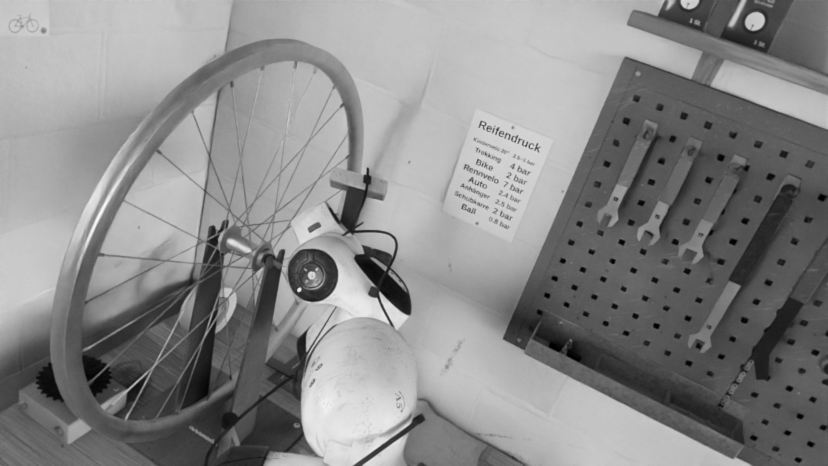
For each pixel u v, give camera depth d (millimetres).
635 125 966
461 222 1168
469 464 1211
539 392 1212
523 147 1070
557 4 980
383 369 524
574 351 1127
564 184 1065
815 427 991
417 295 1260
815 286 905
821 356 955
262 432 1122
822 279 922
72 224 1105
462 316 1232
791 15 855
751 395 1040
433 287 1237
